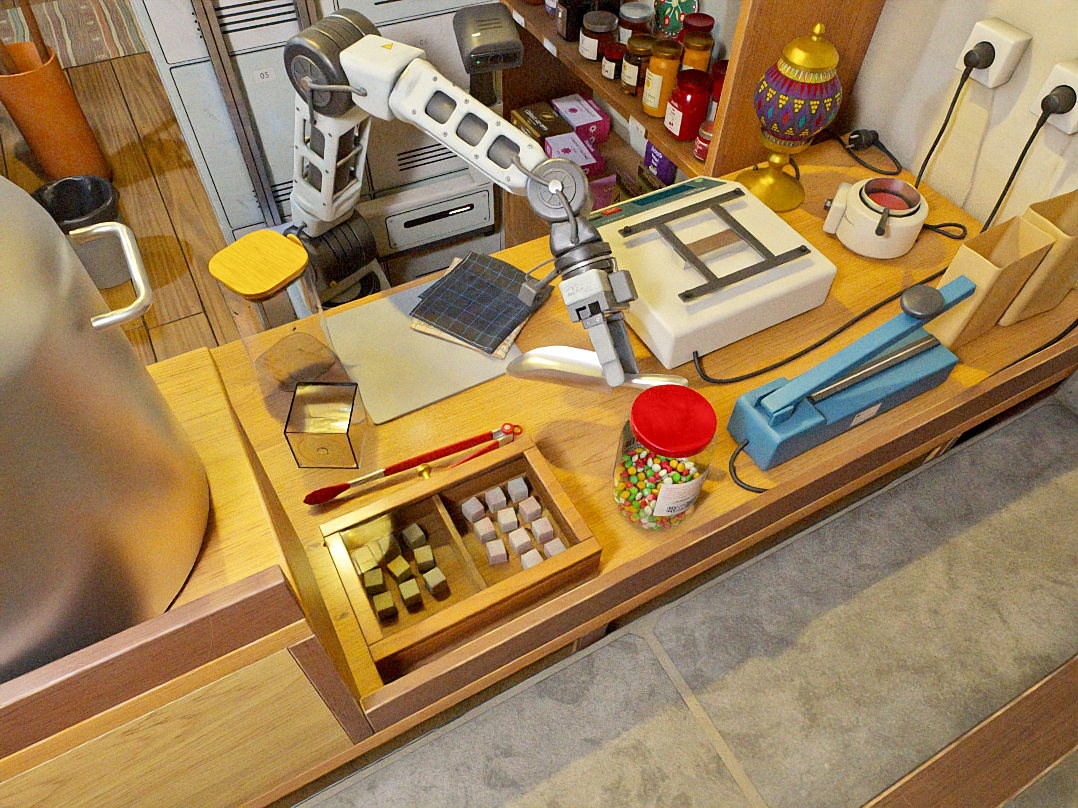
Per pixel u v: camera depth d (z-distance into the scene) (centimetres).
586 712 83.4
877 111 137.0
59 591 41.3
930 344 99.3
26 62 244.9
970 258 96.0
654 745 81.4
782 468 94.6
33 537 38.1
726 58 165.8
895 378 96.5
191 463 53.0
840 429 95.6
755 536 89.8
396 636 73.0
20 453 35.6
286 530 67.6
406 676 70.8
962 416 96.8
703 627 89.7
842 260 119.4
